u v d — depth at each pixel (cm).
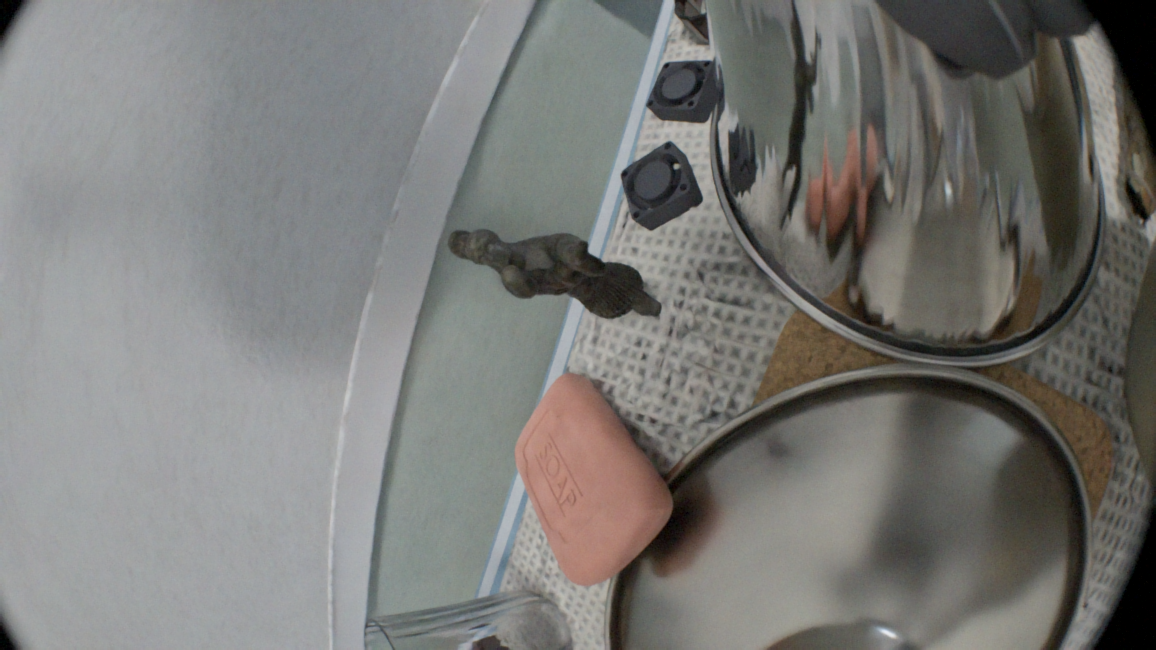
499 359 27.8
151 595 12.3
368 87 17.2
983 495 5.6
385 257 20.2
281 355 18.2
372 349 21.0
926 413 8.3
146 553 12.6
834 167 7.2
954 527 5.9
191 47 9.8
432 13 17.6
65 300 8.3
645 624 13.3
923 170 5.2
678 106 17.1
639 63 28.7
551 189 26.8
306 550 21.0
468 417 27.4
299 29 13.4
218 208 14.1
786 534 9.9
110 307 10.7
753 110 8.7
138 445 12.6
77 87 5.2
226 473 16.8
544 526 16.3
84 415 9.8
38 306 6.8
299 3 12.7
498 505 31.6
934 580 5.6
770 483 11.4
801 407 12.0
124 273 11.1
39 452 6.7
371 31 16.0
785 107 7.3
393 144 19.2
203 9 9.2
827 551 8.5
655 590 13.5
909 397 9.0
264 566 18.9
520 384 29.7
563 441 16.8
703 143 17.4
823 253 9.9
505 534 23.3
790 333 13.0
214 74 11.4
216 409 16.0
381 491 24.1
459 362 25.8
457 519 29.1
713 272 16.3
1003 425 6.1
